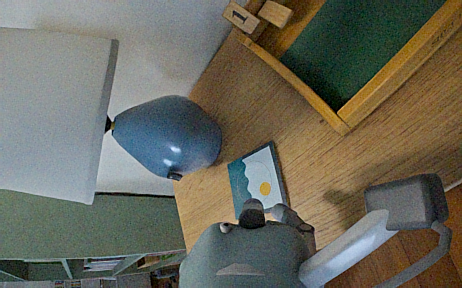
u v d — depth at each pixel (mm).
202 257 89
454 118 90
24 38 141
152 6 291
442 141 99
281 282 66
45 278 1170
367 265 659
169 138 275
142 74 413
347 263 60
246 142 297
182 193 455
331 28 171
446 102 94
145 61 387
